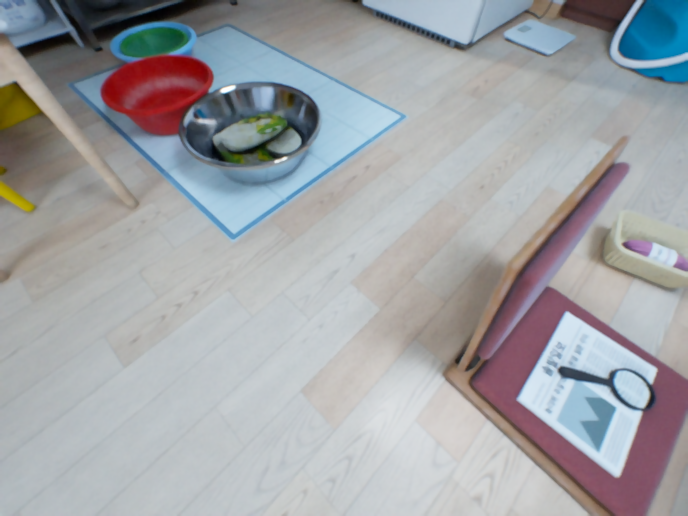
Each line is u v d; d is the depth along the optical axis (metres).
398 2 1.571
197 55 1.480
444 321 0.771
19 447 0.623
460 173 1.057
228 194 0.995
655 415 0.615
